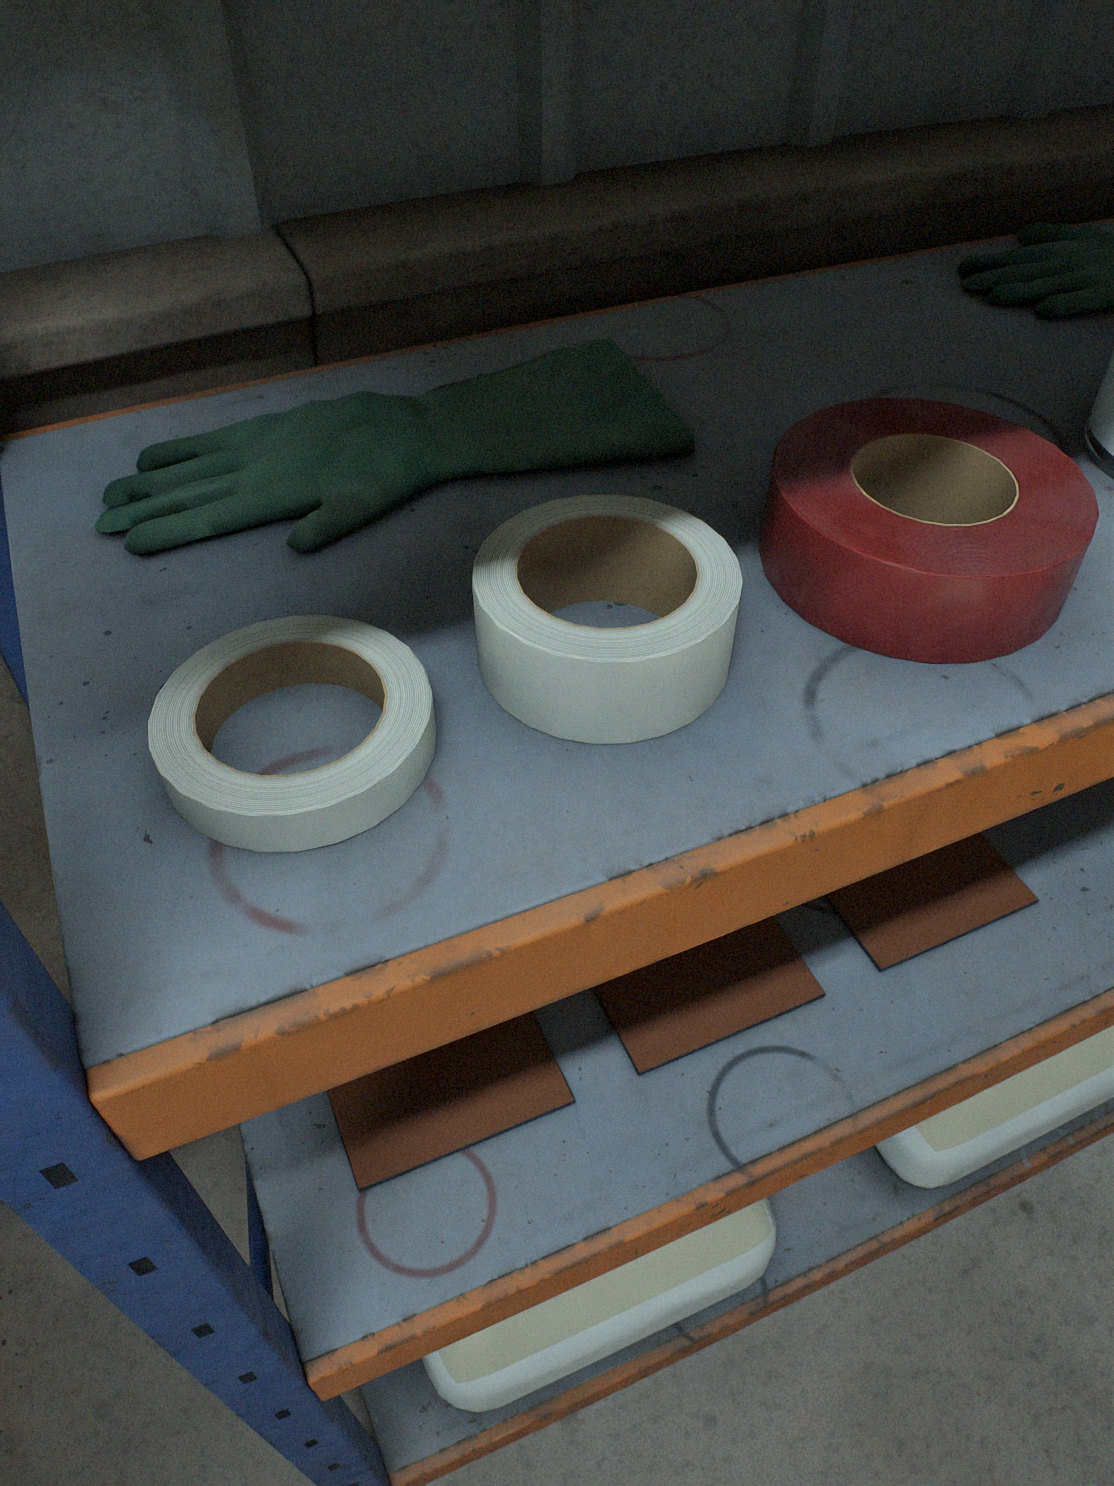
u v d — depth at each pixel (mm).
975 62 838
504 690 451
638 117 762
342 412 592
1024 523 471
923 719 457
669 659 418
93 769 438
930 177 786
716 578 446
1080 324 718
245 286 643
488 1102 751
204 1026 360
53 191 643
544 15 675
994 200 848
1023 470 501
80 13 586
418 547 541
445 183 739
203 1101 369
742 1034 793
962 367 673
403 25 660
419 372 665
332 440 572
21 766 835
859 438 519
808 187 756
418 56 676
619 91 744
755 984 816
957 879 883
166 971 373
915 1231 1113
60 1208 379
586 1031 795
